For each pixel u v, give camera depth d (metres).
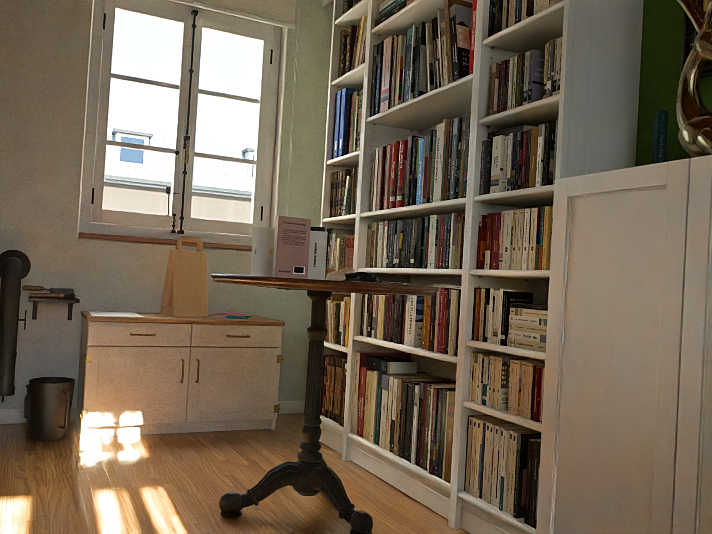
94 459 2.609
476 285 2.111
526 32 1.996
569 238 1.696
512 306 1.941
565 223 1.703
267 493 2.097
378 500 2.317
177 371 3.059
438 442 2.230
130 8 3.396
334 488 2.048
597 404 1.581
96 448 2.769
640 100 1.883
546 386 1.728
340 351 3.229
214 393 3.136
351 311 2.834
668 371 1.405
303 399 3.757
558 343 1.699
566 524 1.646
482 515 1.996
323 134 3.798
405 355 2.868
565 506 1.652
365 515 1.969
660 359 1.424
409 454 2.396
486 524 1.977
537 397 1.821
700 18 1.516
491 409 1.972
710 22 1.492
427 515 2.194
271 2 3.636
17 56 3.111
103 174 3.345
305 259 1.920
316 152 3.780
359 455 2.734
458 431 2.094
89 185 3.328
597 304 1.600
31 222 3.143
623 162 1.862
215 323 3.130
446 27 2.328
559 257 1.714
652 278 1.463
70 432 3.008
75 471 2.443
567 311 1.687
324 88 3.799
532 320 1.861
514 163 1.965
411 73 2.529
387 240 2.674
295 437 3.163
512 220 1.965
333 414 3.015
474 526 2.028
